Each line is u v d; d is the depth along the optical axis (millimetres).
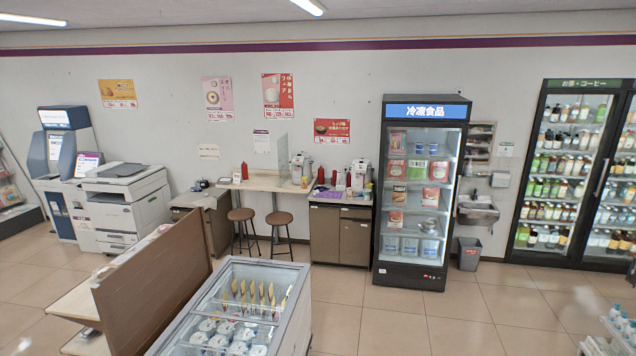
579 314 3078
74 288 1692
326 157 3847
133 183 3722
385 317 3070
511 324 2971
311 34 3410
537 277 3609
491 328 2930
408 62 3322
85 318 1510
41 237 4578
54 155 4185
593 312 3101
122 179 3709
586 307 3164
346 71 3469
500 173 3501
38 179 4066
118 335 1587
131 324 1668
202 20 3305
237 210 3811
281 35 3472
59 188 3990
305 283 2287
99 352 1612
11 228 4610
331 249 3707
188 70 3808
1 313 3178
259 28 3491
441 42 3201
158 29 3710
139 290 1713
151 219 4047
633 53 2936
